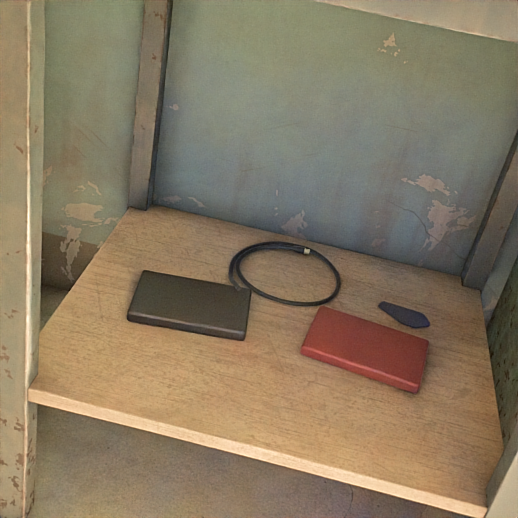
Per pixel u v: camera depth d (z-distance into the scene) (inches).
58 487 38.45
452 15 21.36
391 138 42.50
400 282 44.05
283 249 45.01
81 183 47.63
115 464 40.23
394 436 33.22
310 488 41.04
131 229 44.07
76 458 40.15
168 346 35.77
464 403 35.89
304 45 40.75
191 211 47.23
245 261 43.19
